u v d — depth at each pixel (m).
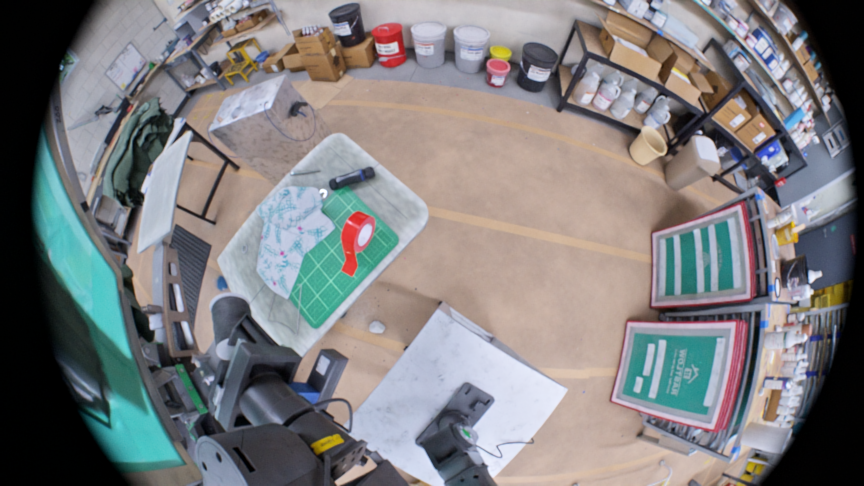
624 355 1.136
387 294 1.346
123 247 1.385
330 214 0.547
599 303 1.299
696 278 0.948
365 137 1.708
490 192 1.549
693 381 0.606
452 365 0.420
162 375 0.233
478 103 1.809
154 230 0.537
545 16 1.447
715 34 0.736
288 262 0.502
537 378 0.405
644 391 0.866
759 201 0.576
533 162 1.625
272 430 0.088
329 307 0.476
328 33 1.538
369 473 0.108
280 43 2.040
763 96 0.539
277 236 0.502
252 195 1.571
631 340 1.137
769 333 0.321
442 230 1.469
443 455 0.246
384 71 1.973
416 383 0.407
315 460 0.088
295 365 0.187
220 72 1.964
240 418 0.124
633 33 1.090
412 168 1.611
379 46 1.768
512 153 1.648
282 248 0.505
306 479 0.070
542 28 1.567
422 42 1.700
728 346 0.526
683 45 0.871
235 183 1.616
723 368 0.486
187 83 1.983
